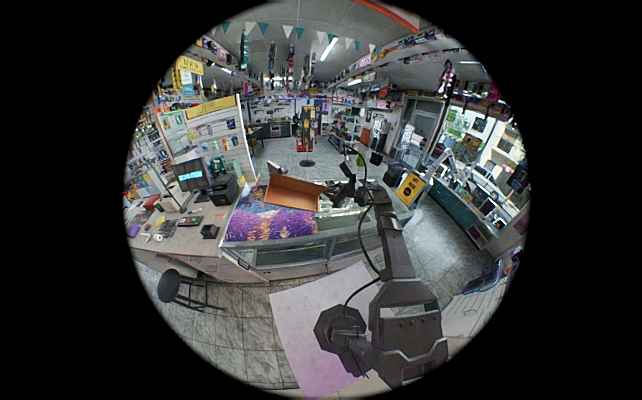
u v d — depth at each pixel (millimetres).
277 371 345
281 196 438
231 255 483
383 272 149
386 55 1024
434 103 2205
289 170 2858
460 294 749
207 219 528
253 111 4535
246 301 803
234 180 702
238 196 685
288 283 1045
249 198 670
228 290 829
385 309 350
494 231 969
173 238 364
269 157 3461
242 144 1684
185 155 1731
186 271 638
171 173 1754
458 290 822
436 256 1298
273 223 554
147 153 1052
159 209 431
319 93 4779
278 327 279
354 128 3473
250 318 684
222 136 1457
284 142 4856
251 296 857
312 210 463
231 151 1687
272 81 2549
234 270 596
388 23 466
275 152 3823
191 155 1910
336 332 219
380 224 220
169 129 1272
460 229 1701
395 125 3799
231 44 710
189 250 359
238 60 1269
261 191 732
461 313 400
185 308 469
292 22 593
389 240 182
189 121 1031
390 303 97
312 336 270
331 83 3407
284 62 1918
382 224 211
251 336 551
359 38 913
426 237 1584
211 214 562
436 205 2295
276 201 420
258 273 757
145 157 1050
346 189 364
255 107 4352
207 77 1470
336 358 205
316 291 415
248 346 466
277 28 666
